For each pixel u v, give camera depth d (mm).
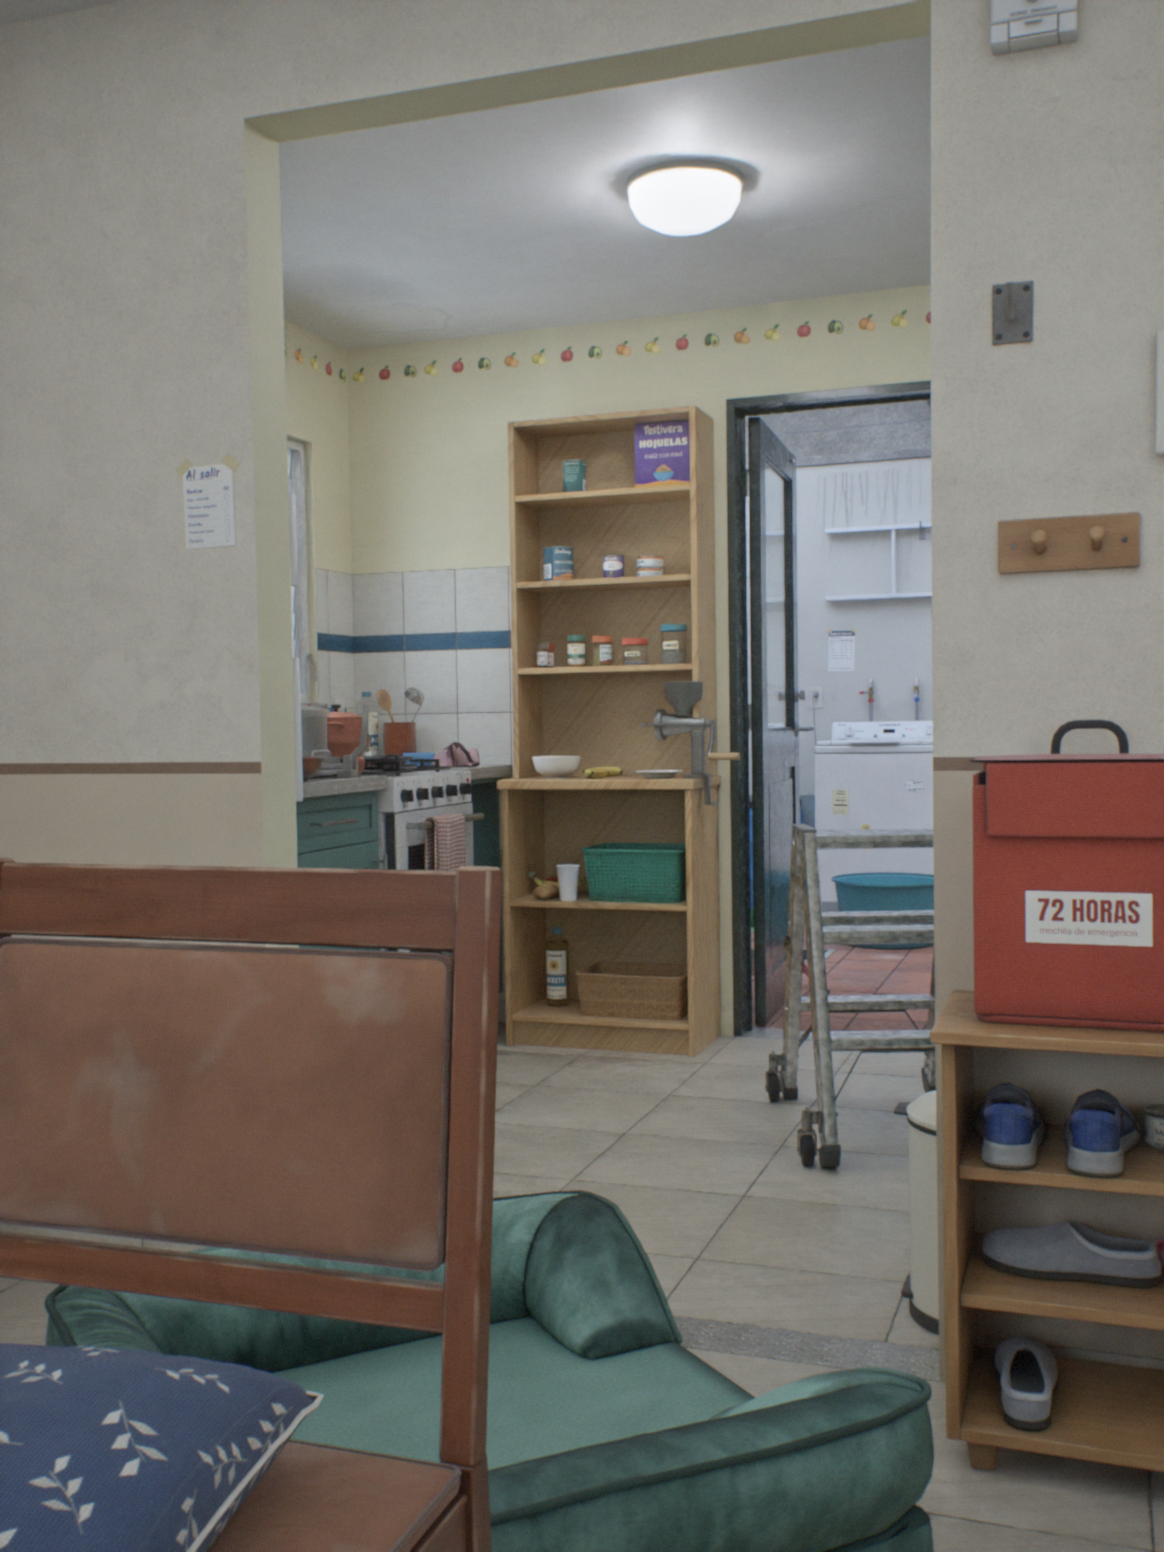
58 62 2818
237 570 2737
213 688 2764
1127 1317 2015
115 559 2823
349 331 5068
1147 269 2207
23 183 2856
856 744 7436
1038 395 2264
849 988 5771
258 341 2735
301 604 5079
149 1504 1021
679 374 4911
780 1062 4095
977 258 2285
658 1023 4675
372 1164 1319
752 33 2394
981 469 2295
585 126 3361
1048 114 2244
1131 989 2013
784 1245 2982
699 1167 3504
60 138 2824
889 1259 2899
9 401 2888
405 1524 1178
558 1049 4778
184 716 2787
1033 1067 2305
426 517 5233
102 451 2823
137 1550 984
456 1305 1287
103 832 2857
